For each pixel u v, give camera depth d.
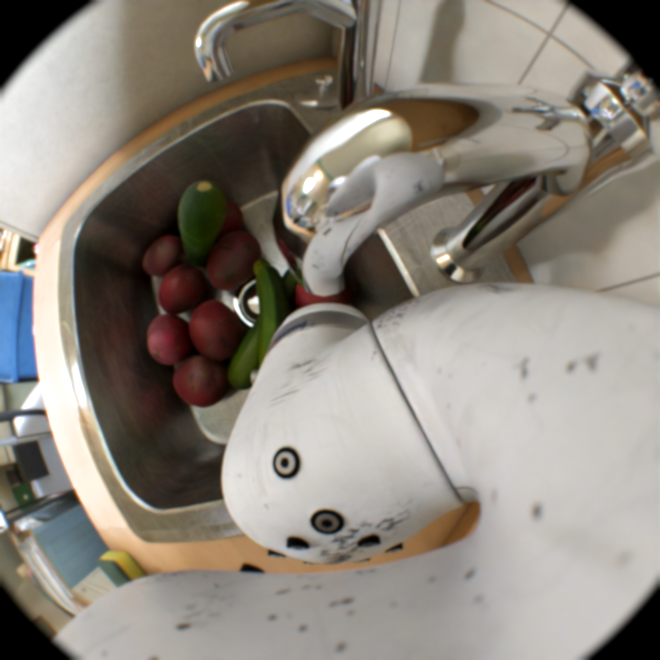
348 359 0.064
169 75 0.131
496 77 0.070
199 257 0.269
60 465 0.808
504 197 0.077
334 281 0.058
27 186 0.102
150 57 0.090
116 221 0.222
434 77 0.113
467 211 0.159
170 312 0.292
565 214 0.096
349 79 0.116
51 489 0.791
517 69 0.053
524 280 0.157
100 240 0.217
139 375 0.247
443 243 0.147
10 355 0.371
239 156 0.248
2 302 0.329
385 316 0.071
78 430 0.156
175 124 0.182
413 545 0.143
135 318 0.275
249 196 0.332
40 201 0.141
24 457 0.624
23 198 0.109
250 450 0.059
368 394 0.053
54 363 0.163
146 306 0.308
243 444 0.063
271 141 0.241
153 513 0.147
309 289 0.066
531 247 0.143
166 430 0.253
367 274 0.230
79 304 0.177
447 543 0.137
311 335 0.102
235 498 0.054
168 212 0.272
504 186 0.074
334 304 0.173
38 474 0.686
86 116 0.103
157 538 0.142
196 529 0.145
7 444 0.287
